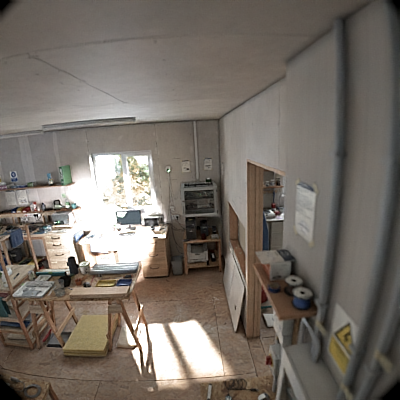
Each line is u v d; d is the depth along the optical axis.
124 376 2.184
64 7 0.429
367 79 0.496
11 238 2.419
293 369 0.727
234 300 2.922
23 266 2.717
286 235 1.070
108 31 0.575
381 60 0.443
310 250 0.845
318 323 0.742
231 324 2.852
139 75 1.038
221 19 0.557
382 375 0.455
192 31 0.621
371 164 0.515
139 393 2.005
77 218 4.110
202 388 1.277
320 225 0.767
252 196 2.233
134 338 2.453
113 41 0.643
